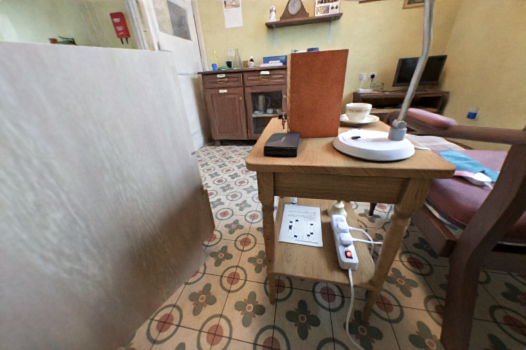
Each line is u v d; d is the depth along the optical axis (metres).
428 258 0.838
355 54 2.016
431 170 0.340
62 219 0.437
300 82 0.481
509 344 0.569
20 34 2.700
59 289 0.458
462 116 1.634
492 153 0.783
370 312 0.610
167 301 0.741
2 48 0.326
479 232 0.472
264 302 0.716
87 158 0.452
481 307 0.659
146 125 0.548
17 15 2.582
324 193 0.448
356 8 1.851
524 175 0.382
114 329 0.592
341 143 0.428
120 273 0.572
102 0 2.281
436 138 1.180
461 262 0.520
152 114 0.556
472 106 1.542
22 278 0.402
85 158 0.449
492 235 0.454
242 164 1.868
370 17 1.859
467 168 0.620
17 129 0.357
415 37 1.858
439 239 0.568
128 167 0.531
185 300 0.740
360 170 0.367
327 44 2.027
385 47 1.940
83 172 0.451
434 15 1.763
